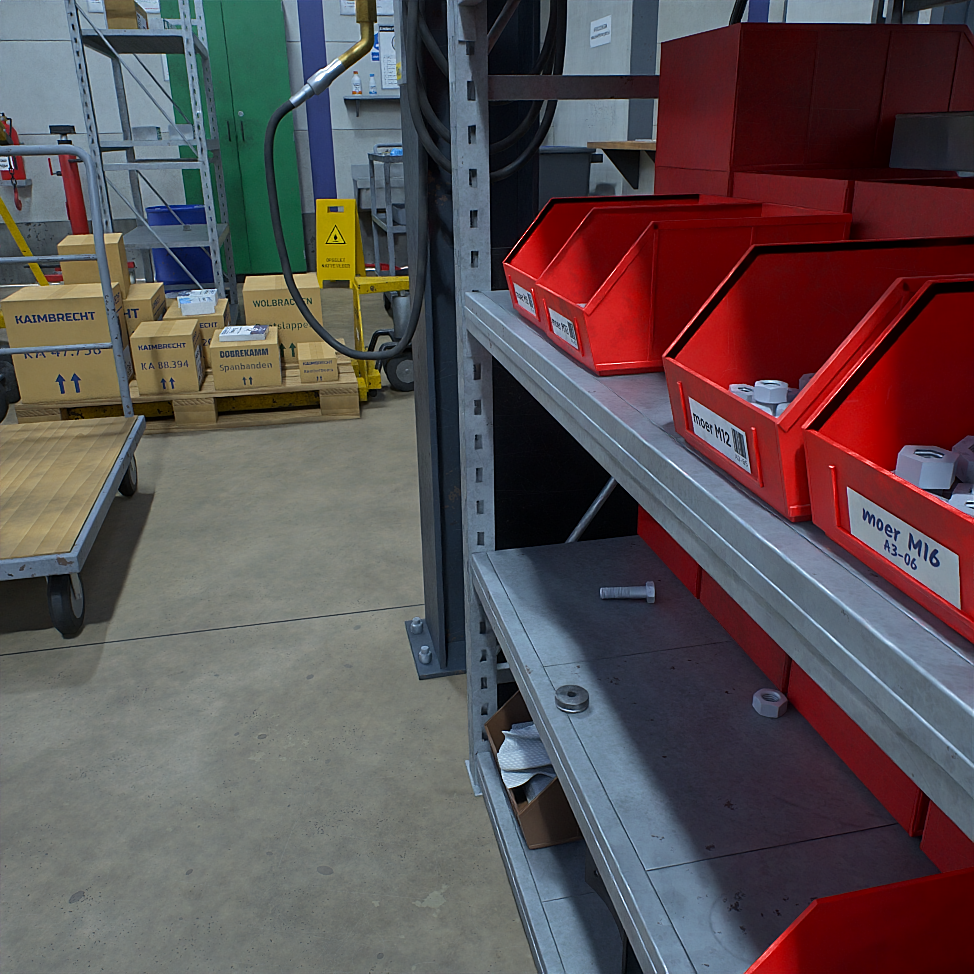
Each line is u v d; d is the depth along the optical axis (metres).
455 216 1.159
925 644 0.356
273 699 1.713
